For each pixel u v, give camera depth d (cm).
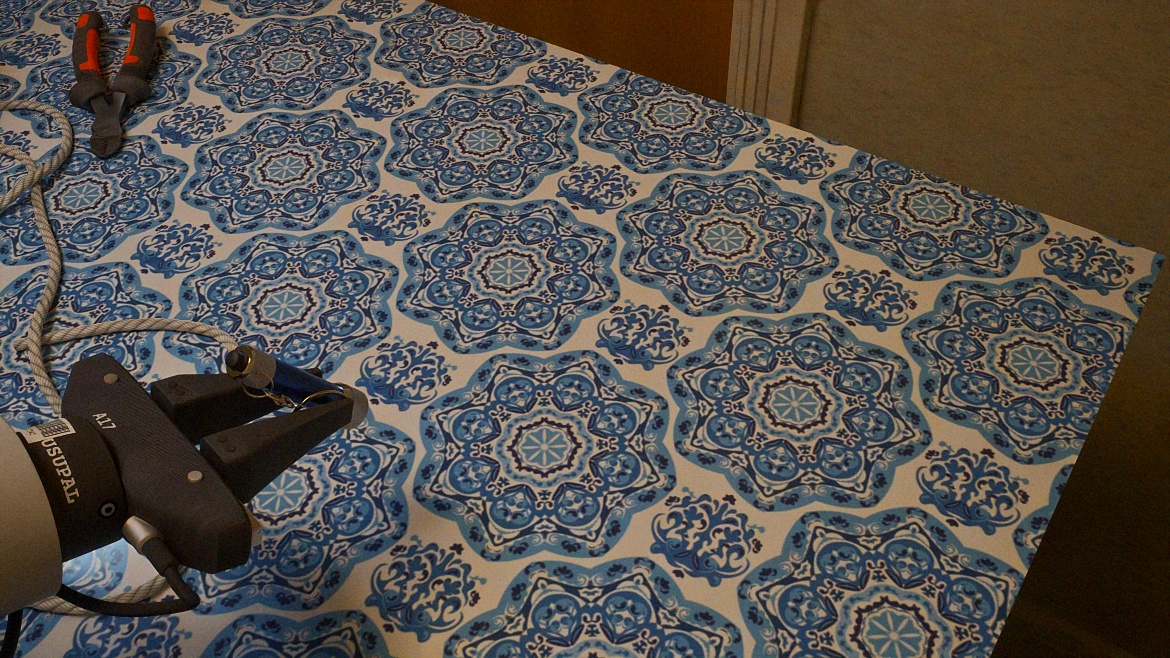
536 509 58.0
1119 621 125.6
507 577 55.1
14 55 92.8
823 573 54.7
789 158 78.9
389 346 66.9
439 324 68.1
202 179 79.5
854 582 54.2
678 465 59.7
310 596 54.7
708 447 60.5
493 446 61.1
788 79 103.2
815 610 53.2
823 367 64.5
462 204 76.5
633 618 53.3
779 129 81.5
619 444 60.9
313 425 47.3
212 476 41.7
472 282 70.7
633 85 86.3
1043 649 134.7
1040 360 64.3
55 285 71.1
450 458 60.6
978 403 62.1
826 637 52.2
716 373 64.4
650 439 61.1
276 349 67.0
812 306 68.1
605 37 116.0
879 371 64.1
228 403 47.3
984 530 56.1
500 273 71.2
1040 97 90.8
